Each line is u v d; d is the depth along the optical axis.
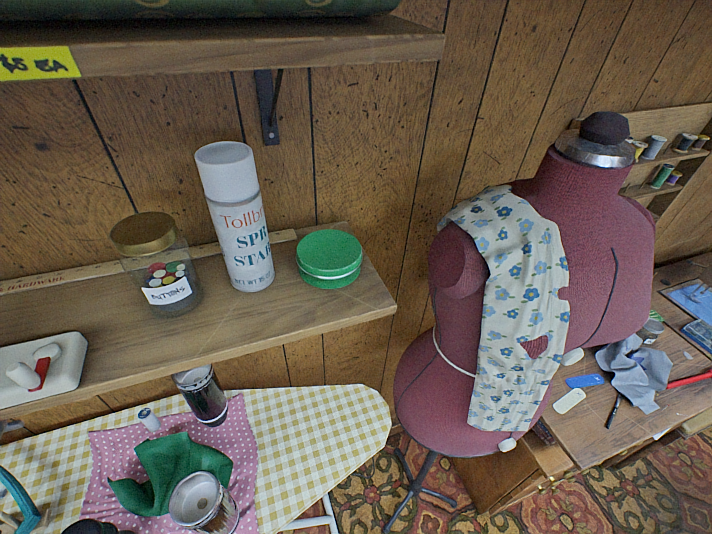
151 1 0.219
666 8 0.602
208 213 0.557
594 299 0.412
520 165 0.735
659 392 0.927
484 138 0.651
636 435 0.841
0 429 0.404
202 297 0.502
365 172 0.610
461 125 0.615
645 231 0.439
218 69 0.239
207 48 0.229
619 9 0.572
